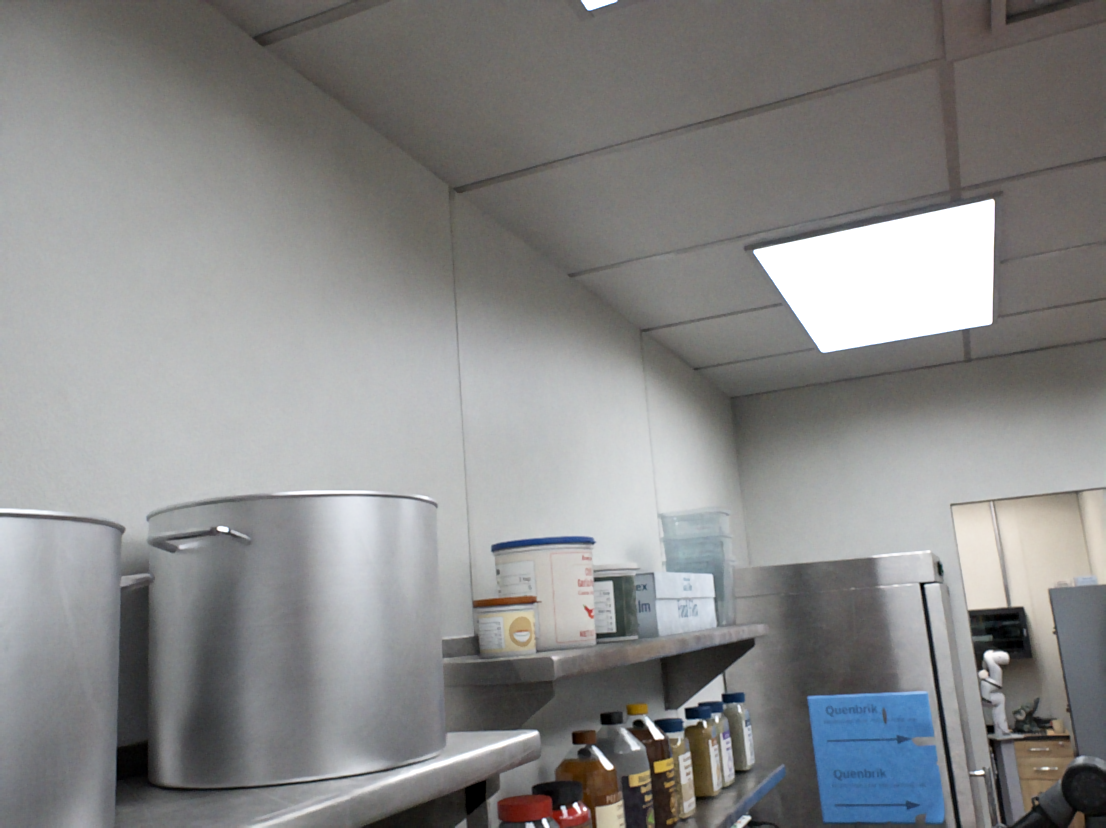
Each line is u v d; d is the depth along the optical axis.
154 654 0.977
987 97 1.812
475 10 1.440
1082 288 3.043
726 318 3.068
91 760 0.669
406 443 1.695
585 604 1.706
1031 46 1.652
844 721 3.220
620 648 1.649
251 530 0.942
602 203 2.145
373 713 0.943
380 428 1.626
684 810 2.061
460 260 1.997
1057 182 2.222
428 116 1.727
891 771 3.140
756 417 4.208
